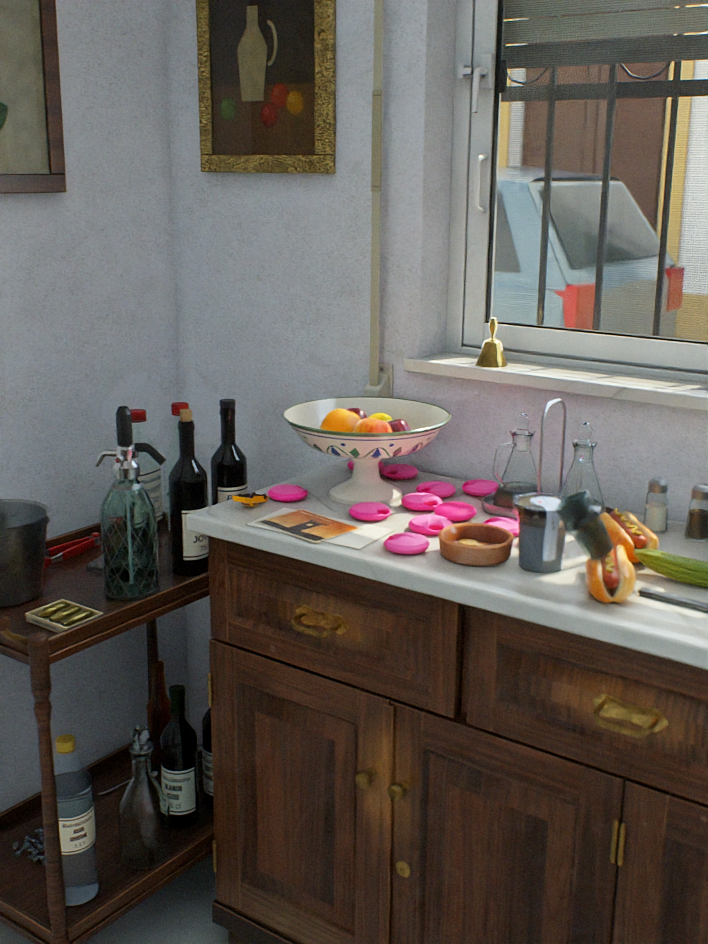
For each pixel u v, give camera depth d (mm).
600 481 1950
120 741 2558
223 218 2339
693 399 1794
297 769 1878
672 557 1583
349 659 1755
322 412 2058
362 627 1725
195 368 2480
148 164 2343
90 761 2490
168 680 2659
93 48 2179
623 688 1481
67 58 2133
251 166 2233
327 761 1832
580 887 1583
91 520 2375
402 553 1683
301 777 1876
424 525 1773
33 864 2137
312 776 1860
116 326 2344
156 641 2535
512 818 1630
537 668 1553
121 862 2146
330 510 1904
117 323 2345
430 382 2117
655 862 1501
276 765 1906
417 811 1736
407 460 2188
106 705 2502
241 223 2312
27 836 2209
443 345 2190
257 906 2013
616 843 1526
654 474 1888
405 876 1778
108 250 2293
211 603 1916
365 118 2080
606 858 1547
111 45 2213
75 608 1912
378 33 1984
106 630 1870
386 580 1648
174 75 2336
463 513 1832
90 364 2303
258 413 2396
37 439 2222
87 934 1947
